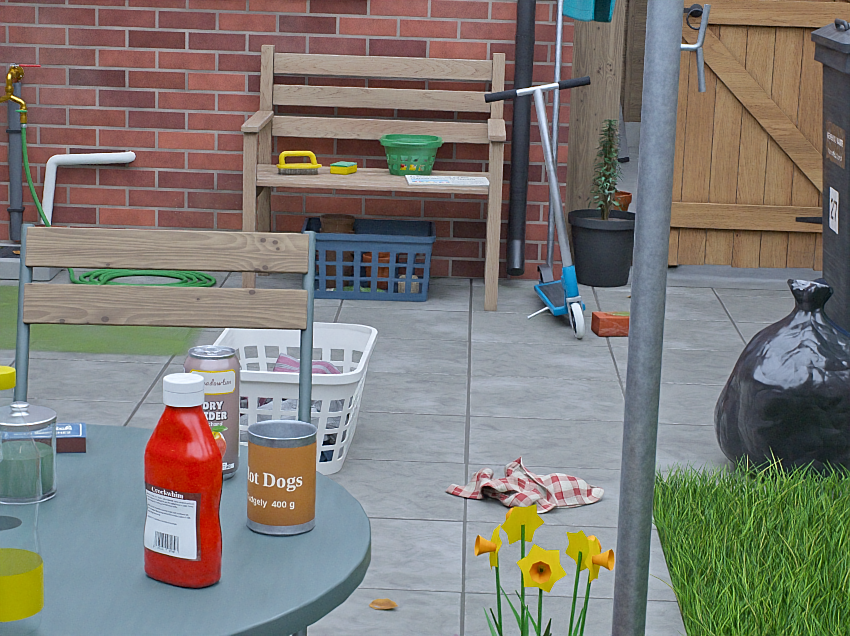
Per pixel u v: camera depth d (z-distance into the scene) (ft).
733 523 13.261
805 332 15.083
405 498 14.592
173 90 22.968
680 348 19.971
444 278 23.319
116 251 9.109
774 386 14.854
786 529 13.656
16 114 22.930
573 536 8.429
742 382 15.098
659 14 8.376
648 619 12.264
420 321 20.856
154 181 23.214
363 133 22.661
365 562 6.378
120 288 9.086
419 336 20.124
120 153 23.016
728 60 23.238
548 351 19.625
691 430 16.812
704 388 18.313
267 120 21.911
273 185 21.247
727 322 21.335
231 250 9.138
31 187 22.843
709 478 14.611
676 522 13.655
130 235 9.123
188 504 5.916
